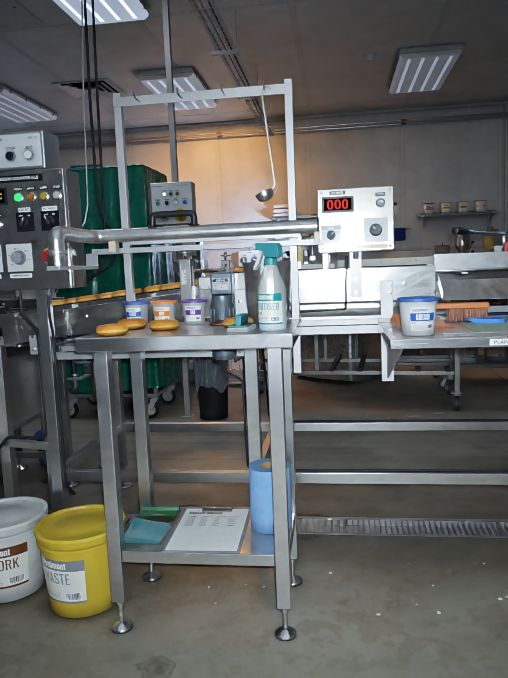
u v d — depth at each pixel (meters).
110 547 1.730
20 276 1.935
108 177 4.093
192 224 1.909
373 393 4.799
